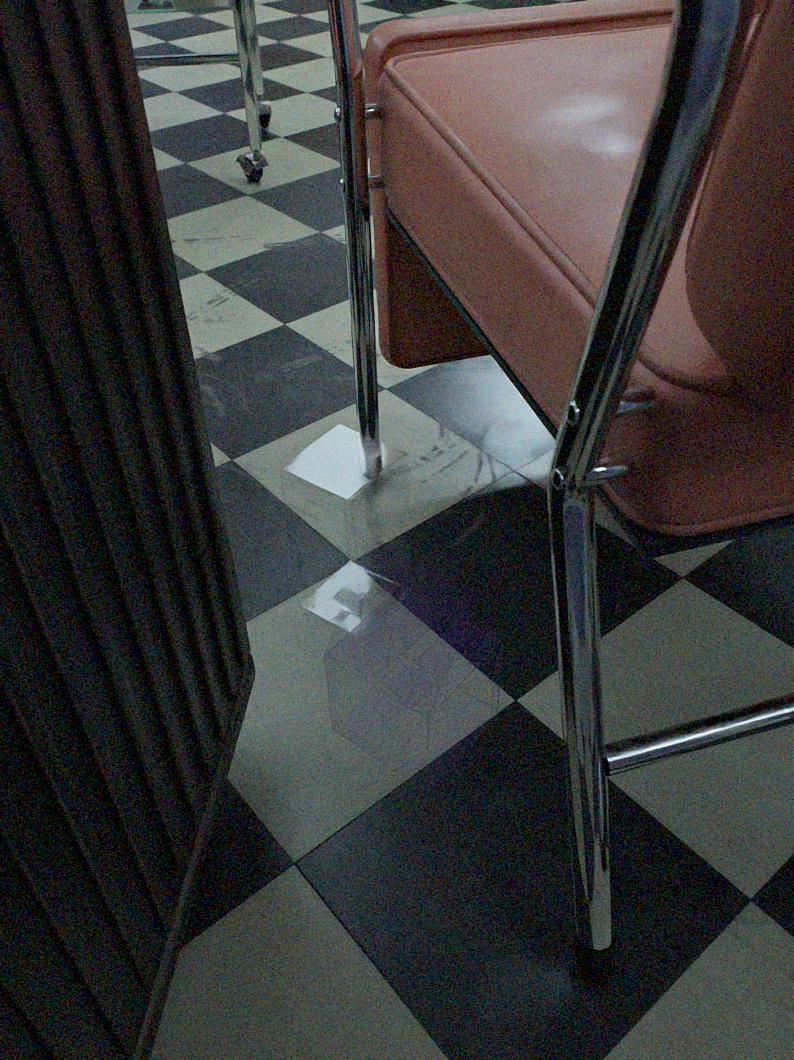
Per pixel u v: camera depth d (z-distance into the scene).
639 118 0.623
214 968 0.621
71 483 0.391
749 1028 0.584
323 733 0.766
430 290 0.956
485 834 0.692
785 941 0.626
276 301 1.374
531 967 0.616
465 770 0.735
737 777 0.725
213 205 1.673
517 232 0.557
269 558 0.935
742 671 0.807
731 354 0.393
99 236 0.399
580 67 0.703
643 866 0.669
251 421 1.128
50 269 0.364
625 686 0.797
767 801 0.708
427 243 0.730
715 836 0.686
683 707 0.778
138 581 0.474
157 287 0.483
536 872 0.668
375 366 0.934
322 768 0.740
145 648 0.478
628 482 0.478
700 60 0.293
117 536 0.434
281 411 1.144
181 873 0.561
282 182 1.754
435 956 0.623
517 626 0.854
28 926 0.371
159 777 0.509
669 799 0.711
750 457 0.450
